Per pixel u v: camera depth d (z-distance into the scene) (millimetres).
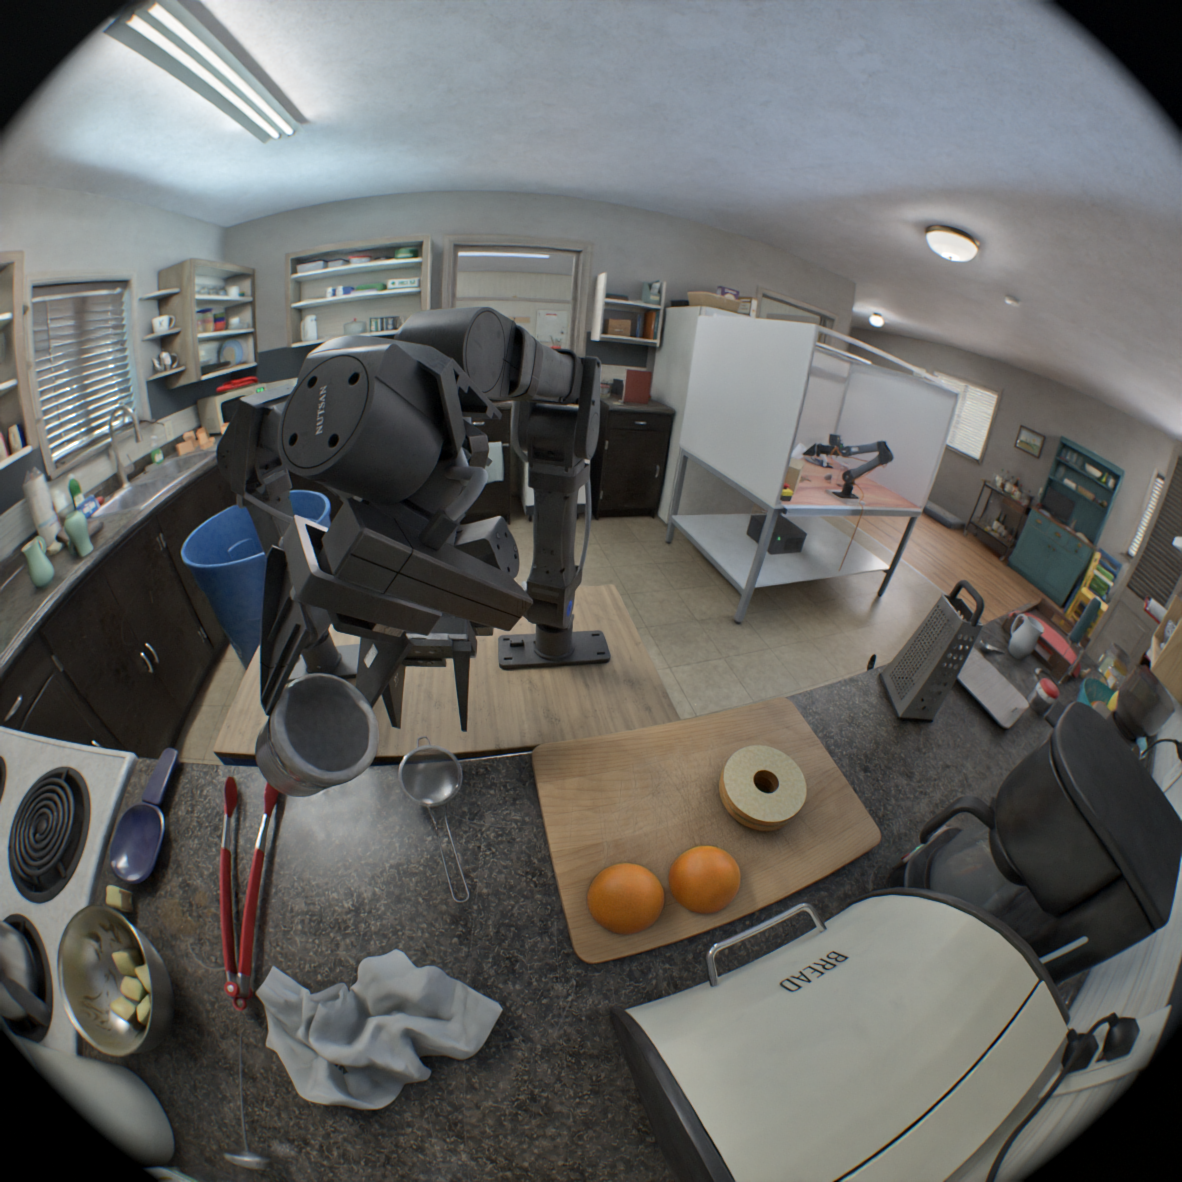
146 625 993
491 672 645
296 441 152
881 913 231
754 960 269
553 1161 95
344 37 330
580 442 451
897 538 3658
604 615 797
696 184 1766
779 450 1721
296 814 348
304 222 1774
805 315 3698
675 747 478
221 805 322
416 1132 100
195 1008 116
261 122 572
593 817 393
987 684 573
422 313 213
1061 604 2764
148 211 731
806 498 1958
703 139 1190
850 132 771
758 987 197
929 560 3299
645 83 796
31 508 558
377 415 145
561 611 588
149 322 1144
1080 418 2352
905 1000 124
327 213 1801
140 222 719
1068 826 128
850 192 1288
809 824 382
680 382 2725
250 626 1122
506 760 463
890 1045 95
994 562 3570
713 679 1855
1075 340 1339
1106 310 722
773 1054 123
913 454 2220
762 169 1365
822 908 307
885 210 1318
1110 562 2228
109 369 961
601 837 374
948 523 4252
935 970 136
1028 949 102
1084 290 753
